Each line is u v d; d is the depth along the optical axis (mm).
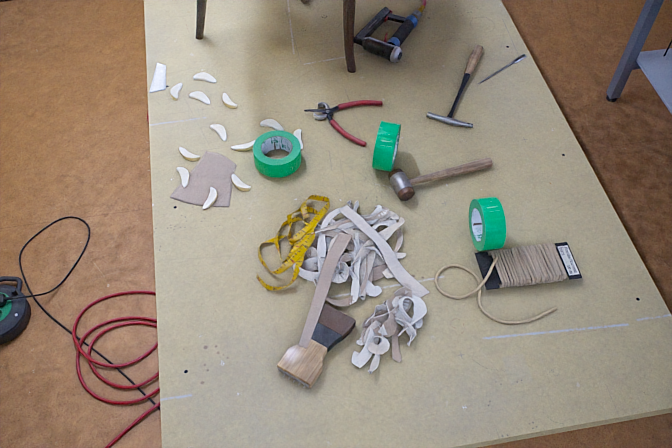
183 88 1916
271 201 1680
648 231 2644
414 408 1371
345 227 1603
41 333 2376
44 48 3264
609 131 2957
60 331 2381
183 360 1431
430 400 1381
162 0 2152
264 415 1362
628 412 1368
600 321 1489
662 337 1466
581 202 1682
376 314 1462
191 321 1485
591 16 3424
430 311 1502
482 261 1561
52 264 2544
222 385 1398
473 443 1331
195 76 1933
